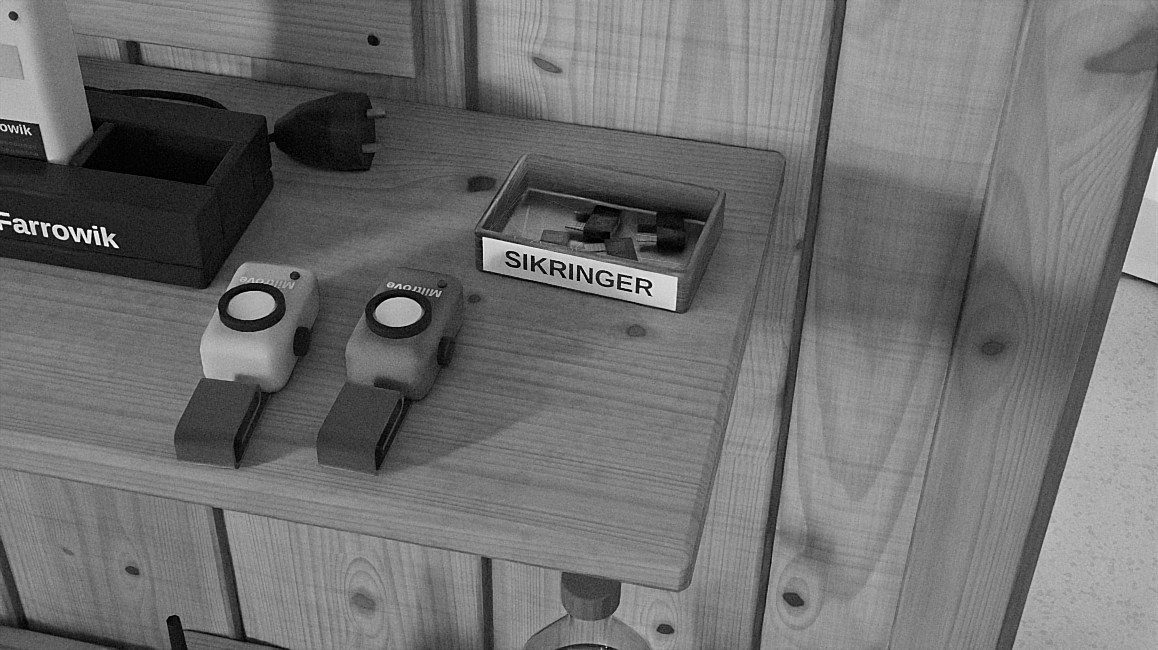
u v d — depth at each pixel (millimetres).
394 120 791
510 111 802
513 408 633
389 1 756
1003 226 757
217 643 1119
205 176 721
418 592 1050
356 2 761
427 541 598
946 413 835
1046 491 874
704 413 632
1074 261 760
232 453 595
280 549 1054
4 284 688
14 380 641
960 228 783
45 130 682
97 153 701
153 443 615
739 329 673
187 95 795
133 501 1058
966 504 872
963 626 931
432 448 615
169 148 716
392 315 630
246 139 705
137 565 1100
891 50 733
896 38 729
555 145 776
